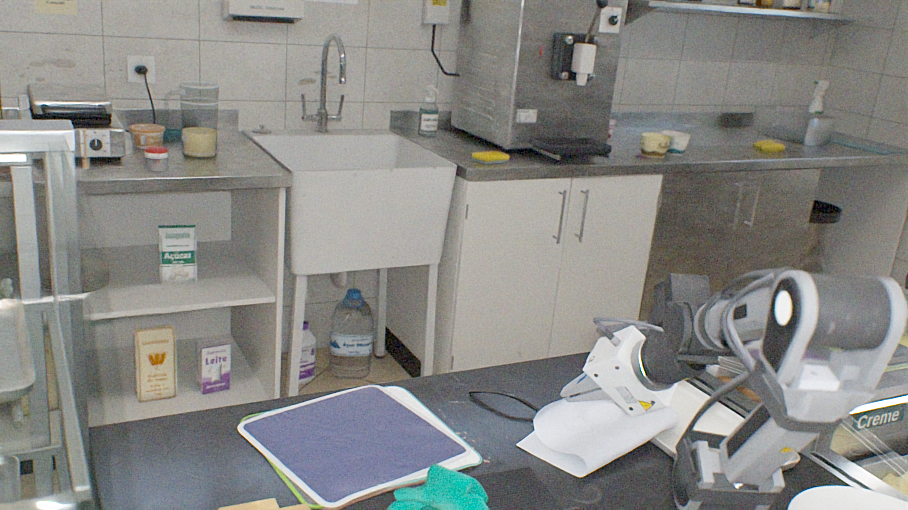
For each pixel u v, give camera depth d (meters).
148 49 2.841
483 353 3.067
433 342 3.019
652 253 3.282
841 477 1.232
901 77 3.954
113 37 2.782
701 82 3.954
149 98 2.891
